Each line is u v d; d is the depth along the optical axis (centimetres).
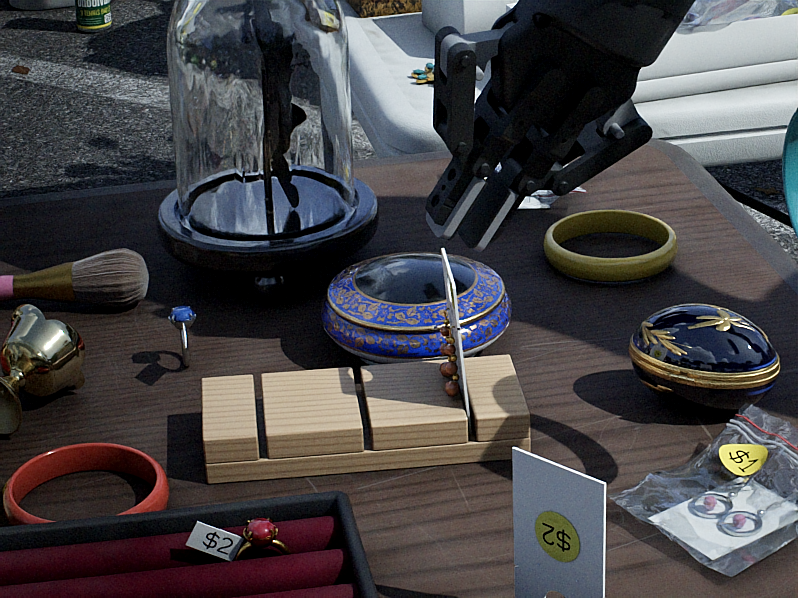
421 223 110.1
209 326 97.0
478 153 90.3
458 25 138.0
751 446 83.6
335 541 74.8
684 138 130.7
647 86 129.8
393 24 146.5
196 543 72.6
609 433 87.6
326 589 70.8
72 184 309.0
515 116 89.1
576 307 100.0
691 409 88.9
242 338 95.8
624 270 102.2
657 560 77.7
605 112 92.3
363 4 147.7
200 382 91.3
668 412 89.5
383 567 76.7
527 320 98.5
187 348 91.4
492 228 93.1
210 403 84.4
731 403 87.7
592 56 90.0
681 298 101.3
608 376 92.8
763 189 311.2
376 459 83.6
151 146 325.9
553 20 87.8
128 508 80.2
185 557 73.2
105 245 106.4
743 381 87.0
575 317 98.9
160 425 87.1
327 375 87.3
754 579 76.4
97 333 95.9
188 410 88.6
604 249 107.1
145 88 354.7
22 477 80.2
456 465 84.6
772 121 132.2
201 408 88.8
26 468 80.4
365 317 91.0
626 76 91.6
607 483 83.4
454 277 93.5
